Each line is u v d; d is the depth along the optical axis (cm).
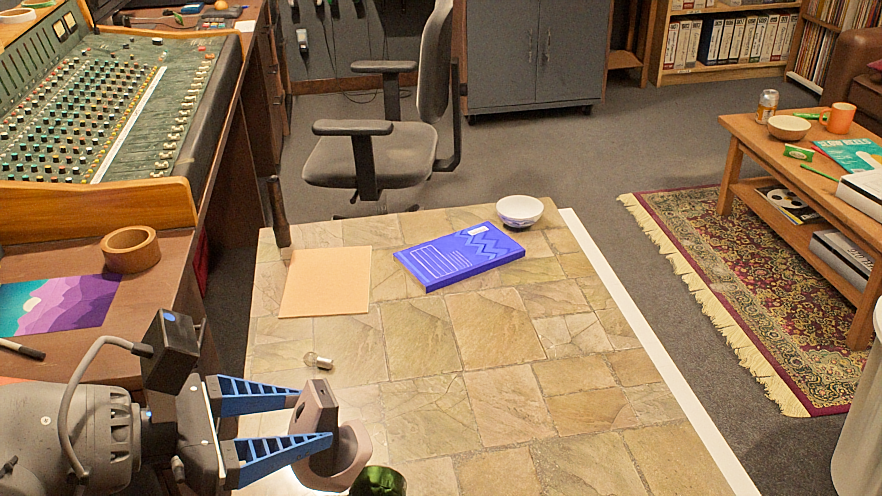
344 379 100.8
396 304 115.5
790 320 229.3
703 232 276.9
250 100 311.4
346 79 423.9
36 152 150.3
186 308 139.6
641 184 314.1
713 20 402.8
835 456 175.3
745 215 287.0
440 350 105.5
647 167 328.3
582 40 350.9
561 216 138.1
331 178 224.5
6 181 135.3
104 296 124.2
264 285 121.3
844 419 193.3
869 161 232.4
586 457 87.5
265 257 128.8
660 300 241.7
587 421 92.6
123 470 60.1
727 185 279.6
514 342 106.5
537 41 352.6
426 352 105.2
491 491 83.7
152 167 147.7
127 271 129.5
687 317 233.4
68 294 125.0
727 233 275.7
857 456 162.2
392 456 88.6
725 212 286.8
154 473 112.4
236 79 222.4
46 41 193.5
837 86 310.1
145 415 63.6
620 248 270.2
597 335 107.3
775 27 409.8
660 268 258.0
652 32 398.4
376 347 106.5
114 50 212.8
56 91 179.9
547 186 315.3
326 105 409.2
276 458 65.2
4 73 168.0
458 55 359.7
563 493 83.1
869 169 227.5
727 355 217.0
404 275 122.5
